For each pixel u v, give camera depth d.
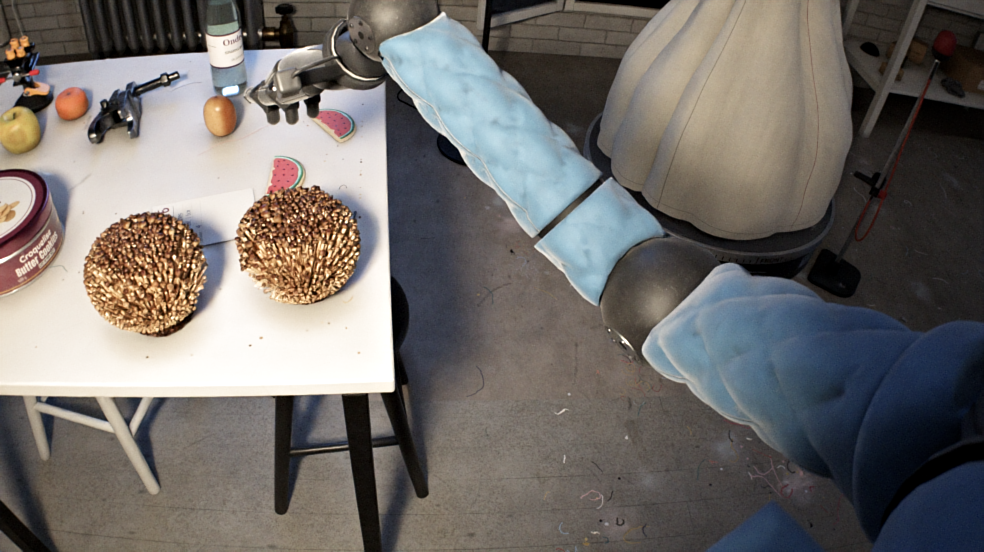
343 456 1.495
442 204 2.145
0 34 2.443
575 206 0.481
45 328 0.752
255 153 1.035
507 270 1.965
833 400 0.279
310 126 1.098
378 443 1.318
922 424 0.219
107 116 1.025
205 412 1.529
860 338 0.285
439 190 2.193
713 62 1.686
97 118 1.016
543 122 0.488
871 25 2.908
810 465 0.296
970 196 2.576
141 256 0.689
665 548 1.404
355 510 1.405
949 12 2.849
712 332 0.363
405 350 1.726
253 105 1.131
